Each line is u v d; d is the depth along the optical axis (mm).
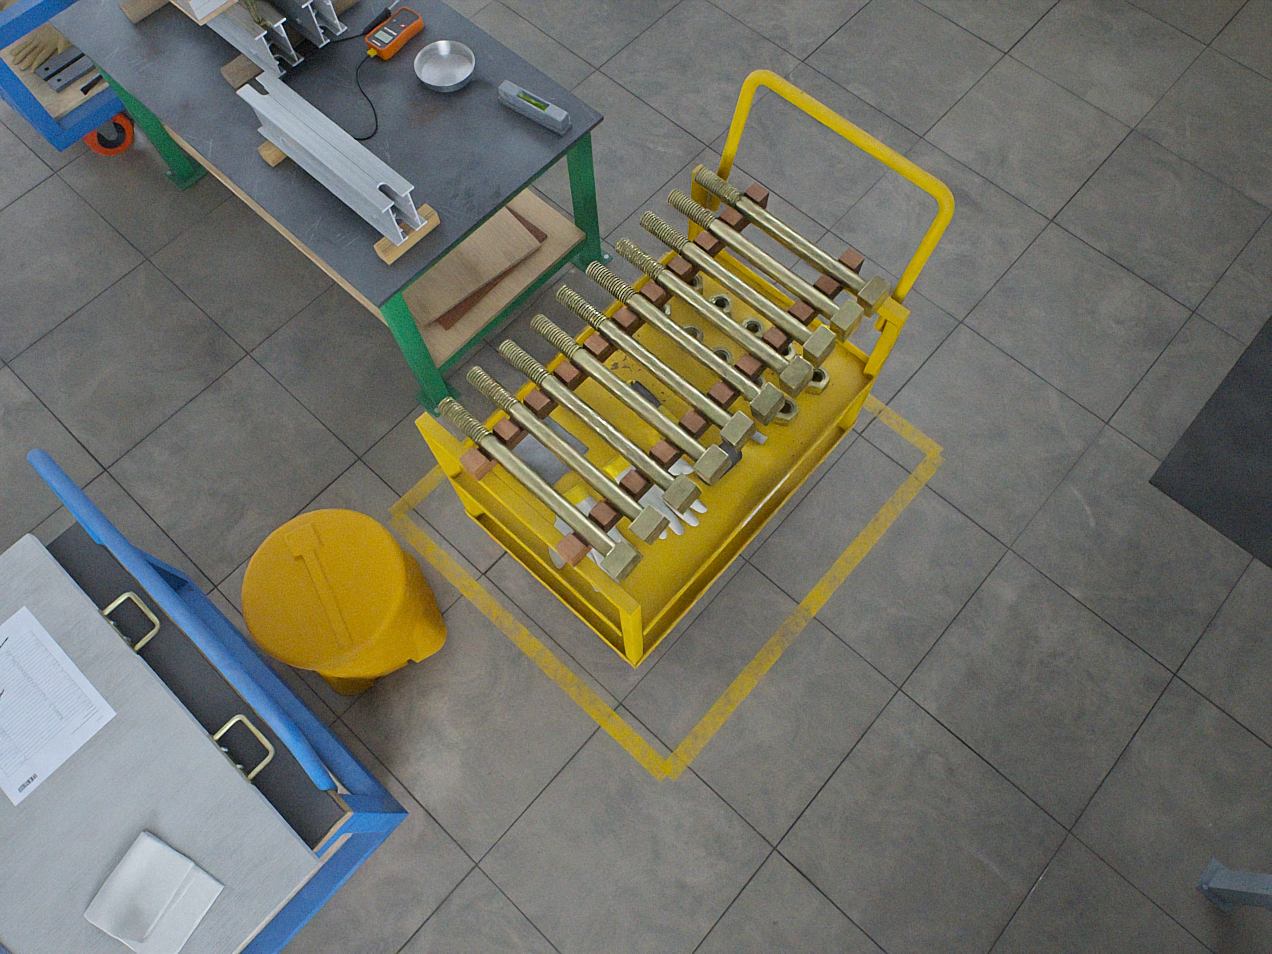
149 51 2202
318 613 1849
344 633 1826
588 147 2206
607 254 2659
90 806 1496
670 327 1674
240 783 1509
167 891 1442
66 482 1377
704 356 1652
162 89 2155
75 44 2212
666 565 1834
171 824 1485
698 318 2060
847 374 2004
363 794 1871
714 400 1640
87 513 1355
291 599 1860
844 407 1972
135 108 2492
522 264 2452
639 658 1998
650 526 1502
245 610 1852
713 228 1767
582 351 1655
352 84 2161
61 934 1423
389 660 2026
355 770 1889
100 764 1521
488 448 1583
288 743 1279
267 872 1457
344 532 1916
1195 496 2362
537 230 2481
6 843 1474
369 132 2103
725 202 1814
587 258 2610
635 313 1726
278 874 1456
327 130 1903
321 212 2015
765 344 1662
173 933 1421
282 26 2180
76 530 1705
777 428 1953
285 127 1907
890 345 1848
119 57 2195
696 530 1863
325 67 2182
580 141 2161
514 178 2051
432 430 1664
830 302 1695
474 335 2383
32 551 1667
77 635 1606
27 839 1476
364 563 1890
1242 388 2485
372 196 1834
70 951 1414
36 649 1596
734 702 2165
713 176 1808
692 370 2008
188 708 1578
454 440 1656
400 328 2086
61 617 1619
